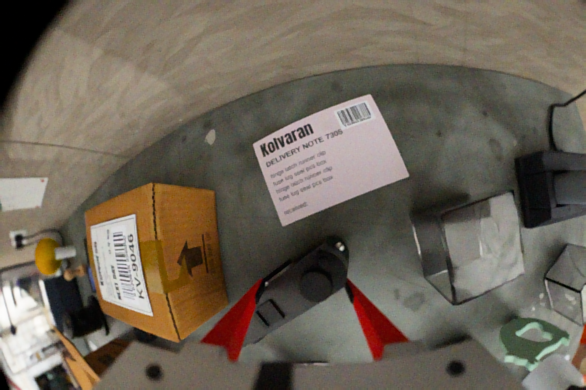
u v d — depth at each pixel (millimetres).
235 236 234
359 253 220
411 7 99
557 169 131
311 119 208
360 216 216
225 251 238
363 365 58
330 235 222
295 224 225
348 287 157
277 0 87
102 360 205
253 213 229
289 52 157
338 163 210
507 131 182
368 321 108
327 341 237
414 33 135
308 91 206
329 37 143
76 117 86
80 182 207
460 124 190
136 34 59
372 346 98
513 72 161
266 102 212
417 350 75
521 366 211
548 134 169
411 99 194
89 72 55
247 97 214
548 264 191
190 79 149
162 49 92
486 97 180
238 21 99
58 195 181
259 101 213
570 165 125
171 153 234
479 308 211
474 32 113
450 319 217
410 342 81
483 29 104
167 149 234
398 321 224
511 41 104
